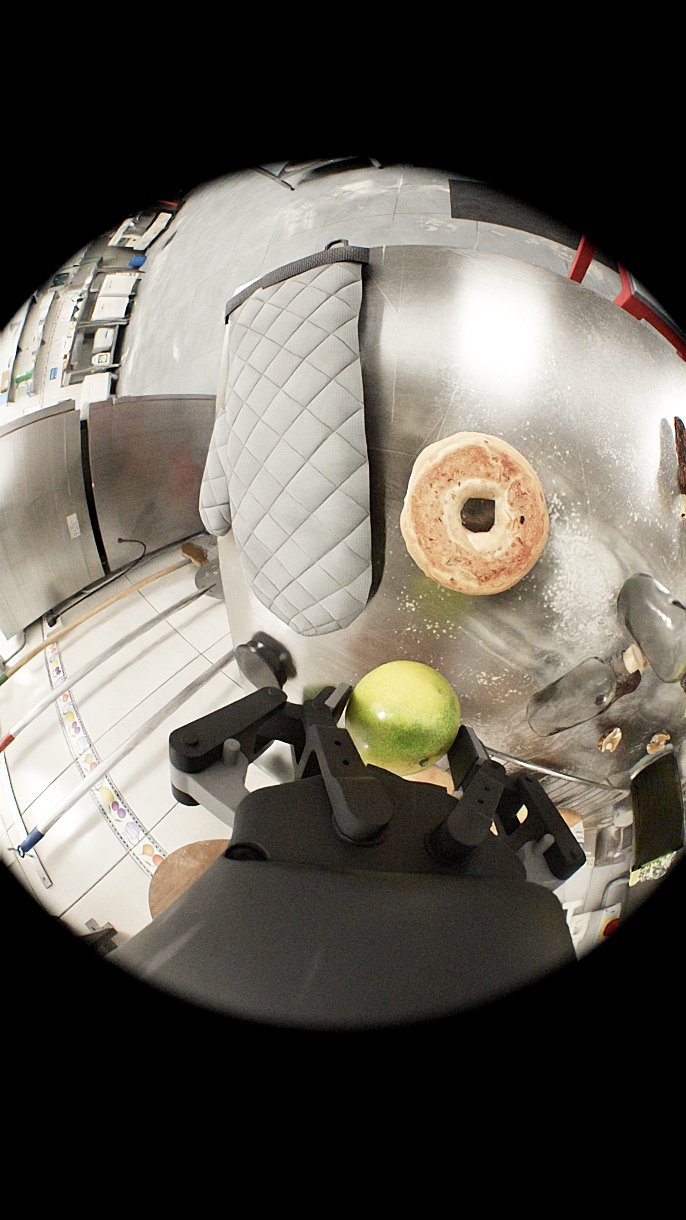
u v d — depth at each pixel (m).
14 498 0.243
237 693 0.545
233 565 0.272
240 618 0.316
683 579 0.052
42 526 0.400
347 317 0.089
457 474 0.104
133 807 0.248
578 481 0.090
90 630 0.555
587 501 0.091
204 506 0.220
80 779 0.223
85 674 0.393
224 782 0.051
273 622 0.281
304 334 0.099
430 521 0.122
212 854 0.216
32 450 0.245
